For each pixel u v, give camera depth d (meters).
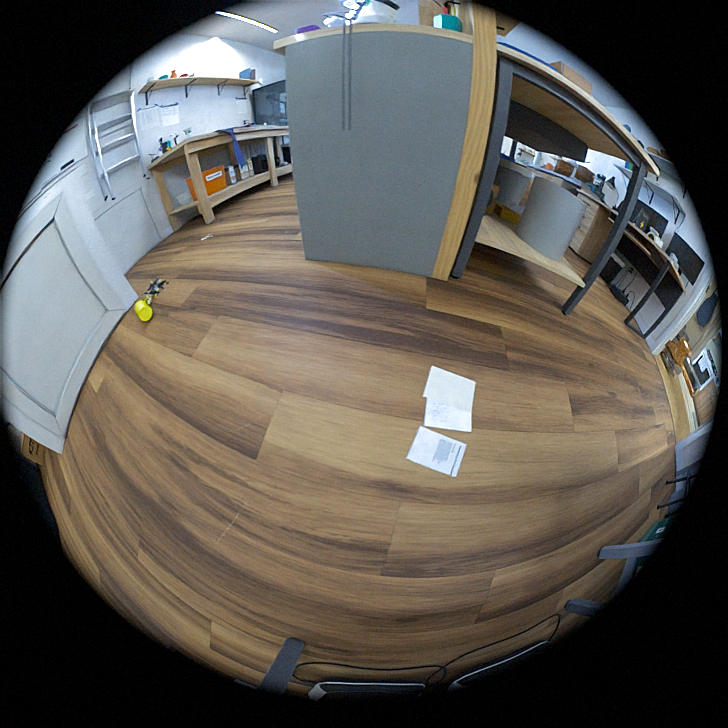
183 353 0.518
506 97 0.162
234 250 0.892
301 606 0.164
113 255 0.764
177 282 0.761
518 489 0.308
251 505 0.305
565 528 0.197
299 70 0.192
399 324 0.591
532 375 0.487
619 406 0.368
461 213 0.506
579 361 0.512
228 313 0.618
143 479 0.270
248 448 0.379
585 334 0.599
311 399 0.457
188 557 0.181
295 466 0.366
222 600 0.126
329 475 0.359
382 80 0.221
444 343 0.554
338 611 0.162
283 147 1.972
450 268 0.677
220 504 0.292
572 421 0.384
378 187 0.509
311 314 0.611
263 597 0.164
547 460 0.335
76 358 0.340
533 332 0.589
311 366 0.508
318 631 0.115
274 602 0.160
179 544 0.196
